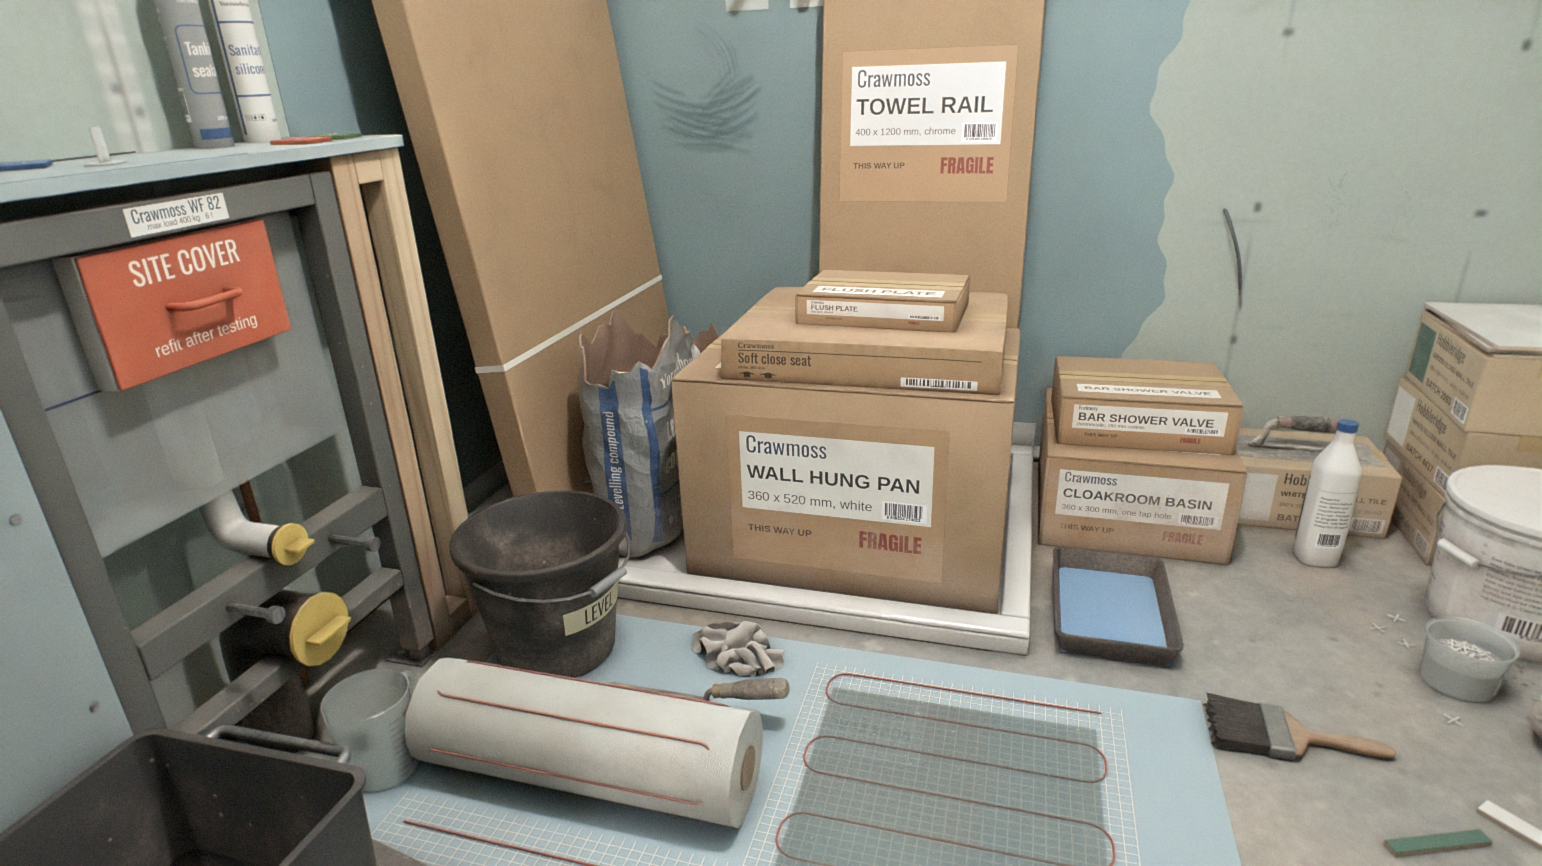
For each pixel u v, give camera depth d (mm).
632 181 2085
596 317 1896
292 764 908
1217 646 1476
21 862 847
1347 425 1593
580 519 1566
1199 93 1769
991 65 1738
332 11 1448
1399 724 1293
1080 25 1780
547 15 1751
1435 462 1678
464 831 1169
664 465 1669
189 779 970
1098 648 1446
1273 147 1769
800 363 1452
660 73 2057
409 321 1406
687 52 2021
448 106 1450
